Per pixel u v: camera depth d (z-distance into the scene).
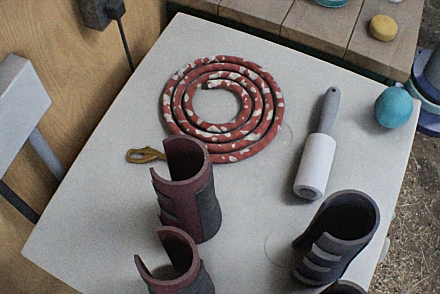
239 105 0.831
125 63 1.045
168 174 0.766
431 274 1.539
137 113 0.825
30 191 0.853
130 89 0.851
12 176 0.775
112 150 0.789
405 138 0.797
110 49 0.951
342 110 0.826
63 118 0.879
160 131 0.806
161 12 1.112
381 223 0.719
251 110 0.826
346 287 0.475
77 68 0.857
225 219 0.728
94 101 0.976
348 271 0.682
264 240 0.710
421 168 1.755
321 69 0.872
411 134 0.801
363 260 0.690
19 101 0.645
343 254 0.516
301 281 0.650
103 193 0.750
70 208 0.736
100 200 0.744
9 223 0.813
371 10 1.005
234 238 0.713
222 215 0.731
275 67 0.873
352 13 0.997
